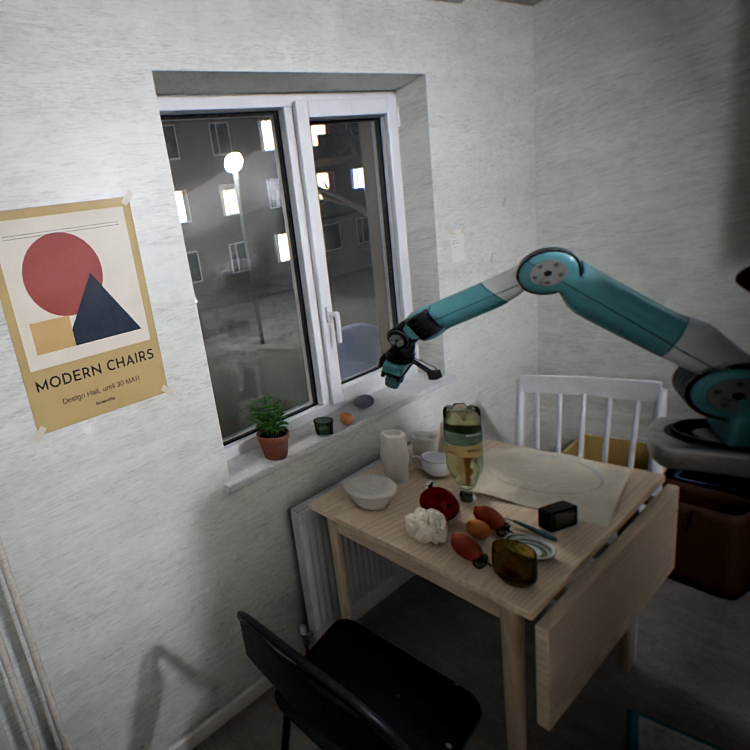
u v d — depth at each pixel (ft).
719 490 5.098
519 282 2.787
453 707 3.087
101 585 3.850
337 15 4.438
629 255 5.906
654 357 5.970
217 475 4.327
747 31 4.638
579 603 2.897
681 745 3.310
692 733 3.693
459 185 5.697
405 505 4.143
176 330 3.939
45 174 3.273
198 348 4.069
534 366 7.160
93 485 3.716
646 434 6.267
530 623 4.985
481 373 6.421
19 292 3.269
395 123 5.474
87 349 3.562
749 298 5.119
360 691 3.345
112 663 3.985
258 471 4.465
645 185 5.597
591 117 5.857
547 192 6.488
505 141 6.090
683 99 5.137
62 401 3.509
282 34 4.147
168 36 3.615
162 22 3.578
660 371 5.956
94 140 3.418
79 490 3.661
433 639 5.064
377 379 5.823
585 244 6.274
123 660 4.037
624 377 6.305
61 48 3.234
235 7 3.881
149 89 3.586
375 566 5.327
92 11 3.311
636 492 3.608
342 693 2.387
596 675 4.299
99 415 3.675
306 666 2.597
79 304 3.492
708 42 4.873
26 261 3.269
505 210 6.271
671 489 3.656
